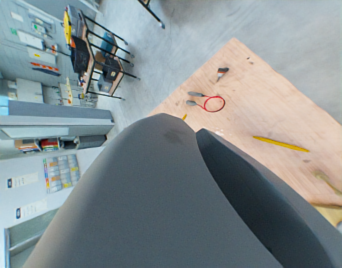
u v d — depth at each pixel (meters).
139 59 2.029
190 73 1.345
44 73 4.515
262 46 0.879
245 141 0.353
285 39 0.793
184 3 1.295
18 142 2.657
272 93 0.298
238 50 0.339
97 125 2.932
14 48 3.461
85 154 2.355
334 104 0.686
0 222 1.397
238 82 0.348
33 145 2.797
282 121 0.291
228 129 0.384
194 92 0.434
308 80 0.744
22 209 1.543
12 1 2.622
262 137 0.320
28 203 1.599
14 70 4.103
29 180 1.704
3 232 1.378
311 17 0.707
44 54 3.765
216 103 0.402
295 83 0.784
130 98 2.420
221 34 1.068
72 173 2.065
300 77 0.766
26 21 2.993
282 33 0.799
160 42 1.625
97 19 3.219
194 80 0.451
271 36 0.839
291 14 0.761
